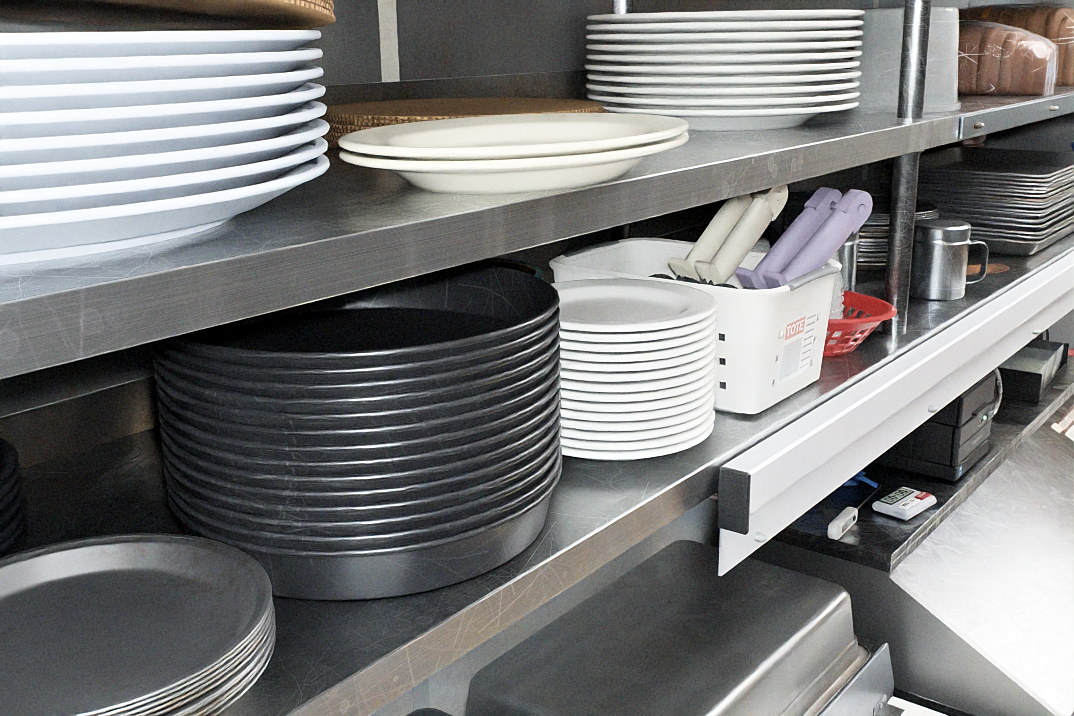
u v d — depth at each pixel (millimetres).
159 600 612
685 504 843
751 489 867
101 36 432
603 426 830
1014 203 1595
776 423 950
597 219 693
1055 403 2217
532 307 785
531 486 706
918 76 1139
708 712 1218
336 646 614
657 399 841
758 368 948
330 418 619
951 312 1307
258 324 816
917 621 1574
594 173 679
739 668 1300
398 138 728
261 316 822
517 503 685
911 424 1210
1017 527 1853
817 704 1400
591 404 829
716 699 1240
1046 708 1487
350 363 614
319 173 568
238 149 490
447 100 1088
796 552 1670
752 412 962
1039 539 1849
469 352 636
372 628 632
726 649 1340
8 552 675
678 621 1405
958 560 1709
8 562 628
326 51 1048
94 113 436
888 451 1865
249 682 551
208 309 477
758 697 1287
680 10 1513
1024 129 2384
